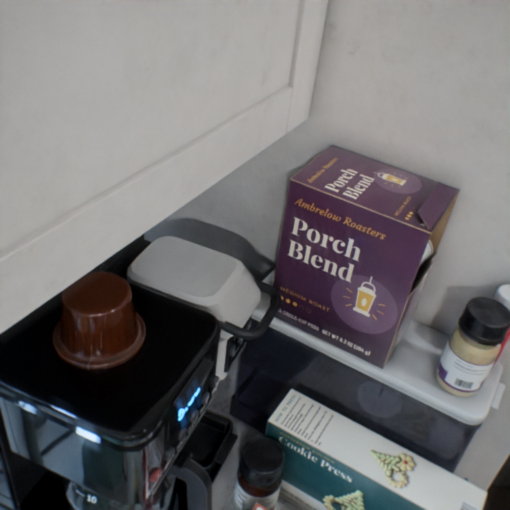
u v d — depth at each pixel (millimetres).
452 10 579
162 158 487
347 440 736
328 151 700
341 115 696
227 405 936
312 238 664
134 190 461
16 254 376
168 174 494
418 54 616
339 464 715
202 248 693
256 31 539
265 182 804
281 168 779
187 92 481
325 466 732
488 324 617
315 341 734
